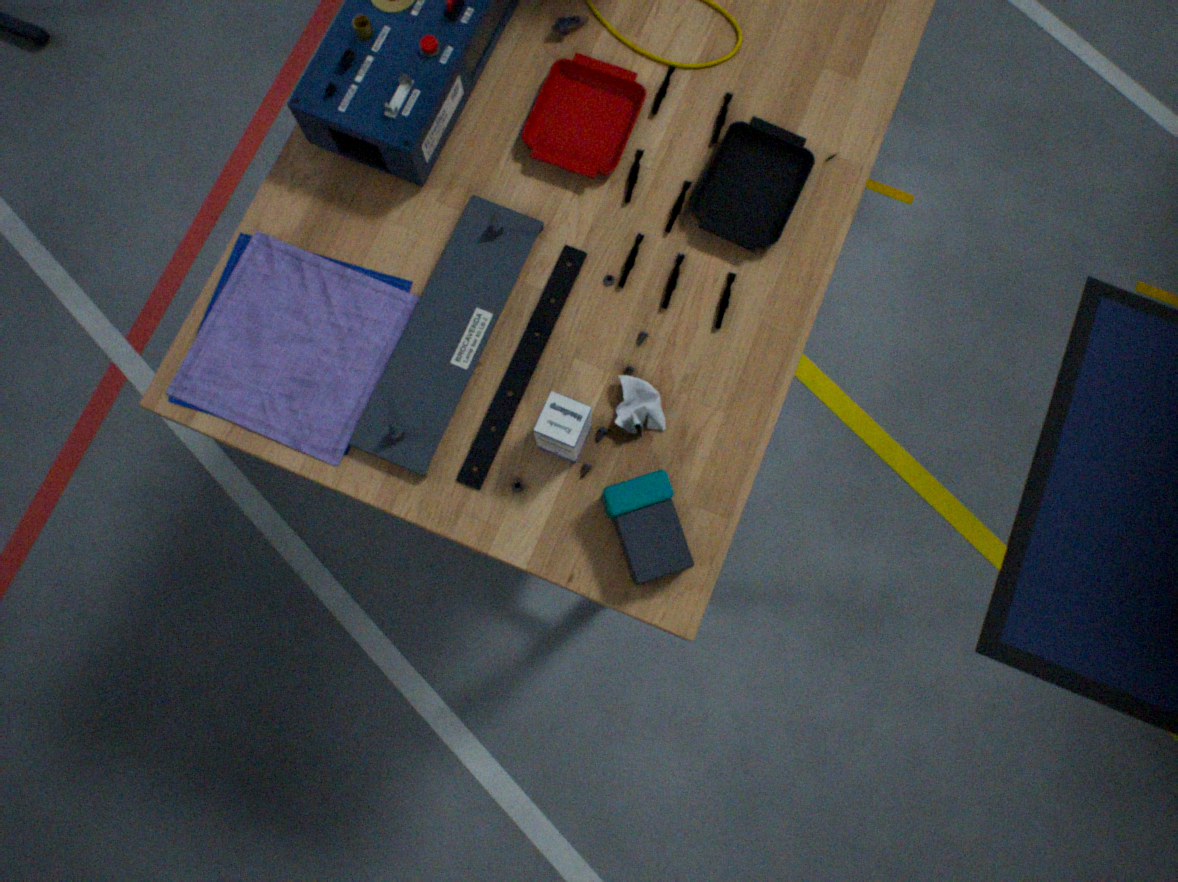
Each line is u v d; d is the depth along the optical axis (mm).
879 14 1047
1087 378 1841
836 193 990
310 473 905
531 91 1015
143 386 1808
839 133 1008
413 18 941
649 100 1014
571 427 834
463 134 1000
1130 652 1709
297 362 930
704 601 881
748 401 931
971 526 1768
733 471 913
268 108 1966
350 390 924
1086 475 1792
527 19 1038
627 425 916
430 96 919
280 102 1970
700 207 978
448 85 931
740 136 999
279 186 981
